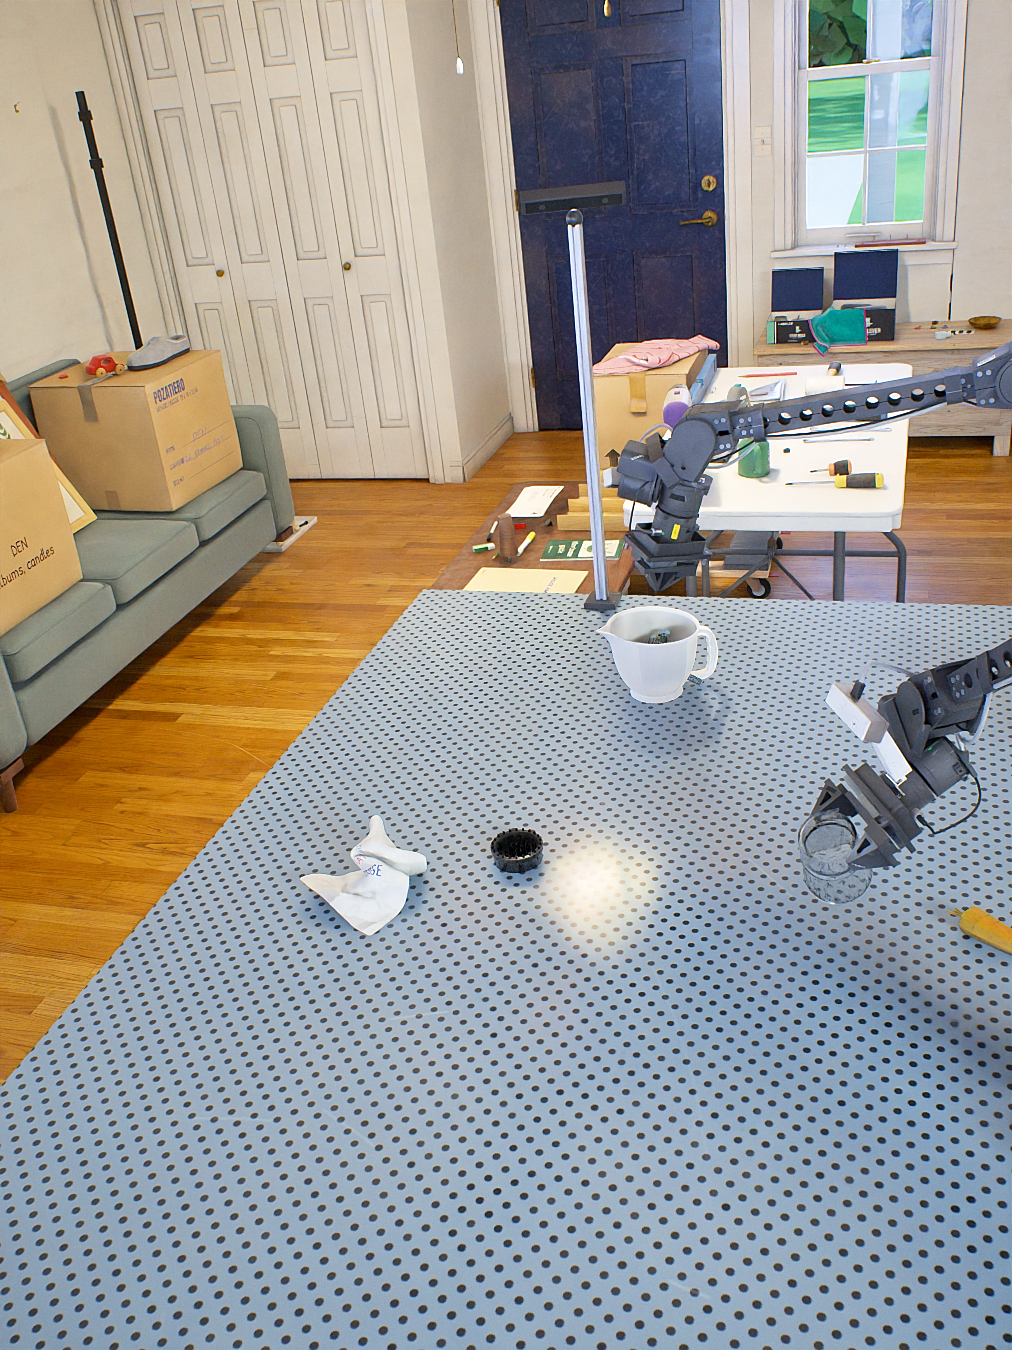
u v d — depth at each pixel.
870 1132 1.229
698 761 1.859
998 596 3.959
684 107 5.198
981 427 5.059
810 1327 1.057
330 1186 1.236
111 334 5.143
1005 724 1.865
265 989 1.505
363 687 2.178
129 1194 1.252
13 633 3.387
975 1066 1.290
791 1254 1.119
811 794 1.754
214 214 5.237
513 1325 1.085
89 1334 1.118
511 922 1.570
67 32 4.798
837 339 5.111
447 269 5.160
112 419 4.050
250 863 1.741
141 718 3.802
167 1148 1.300
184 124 5.106
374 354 5.340
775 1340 1.049
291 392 5.532
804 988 1.415
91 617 3.591
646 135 5.289
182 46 4.951
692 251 5.461
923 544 4.378
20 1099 1.383
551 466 5.543
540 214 5.558
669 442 1.641
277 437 4.571
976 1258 1.098
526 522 3.728
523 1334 1.077
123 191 5.177
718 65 5.087
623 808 1.770
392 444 5.500
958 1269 1.090
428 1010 1.444
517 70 5.308
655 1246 1.140
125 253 5.209
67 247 4.855
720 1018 1.387
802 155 5.205
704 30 5.043
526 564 3.441
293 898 1.660
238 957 1.563
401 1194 1.219
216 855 1.767
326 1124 1.308
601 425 3.960
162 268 5.385
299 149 5.015
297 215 5.145
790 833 1.678
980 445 5.228
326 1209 1.212
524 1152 1.250
